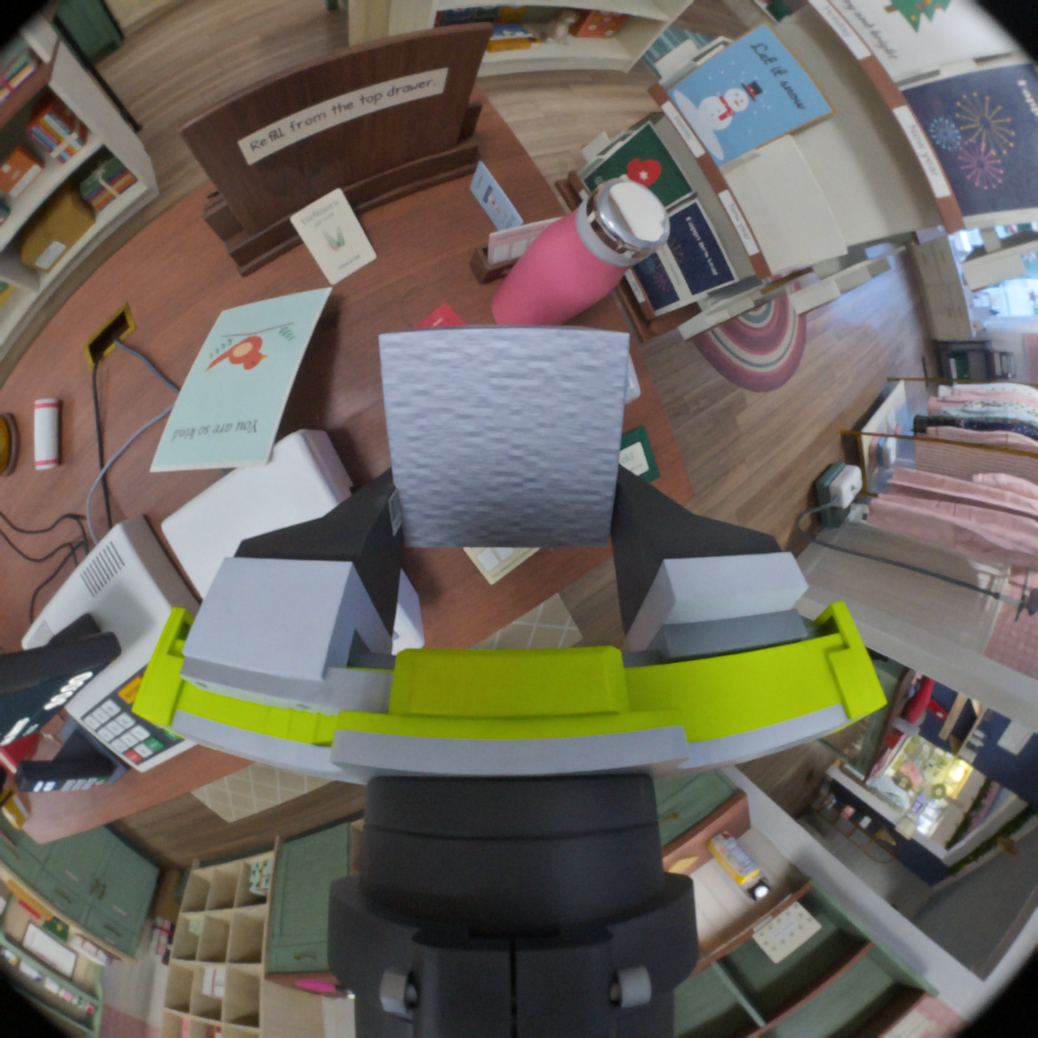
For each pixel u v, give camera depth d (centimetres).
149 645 27.8
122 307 24.8
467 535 12.5
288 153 17.7
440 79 16.9
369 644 8.9
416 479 11.5
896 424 193.3
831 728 6.2
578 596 154.4
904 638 109.7
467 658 5.4
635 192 17.2
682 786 97.3
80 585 24.1
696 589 7.6
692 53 21.6
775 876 70.7
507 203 30.7
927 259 192.4
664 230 18.1
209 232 26.6
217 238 27.1
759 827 89.7
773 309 158.7
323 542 8.8
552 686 5.1
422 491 11.7
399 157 25.6
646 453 43.8
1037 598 50.0
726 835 81.7
